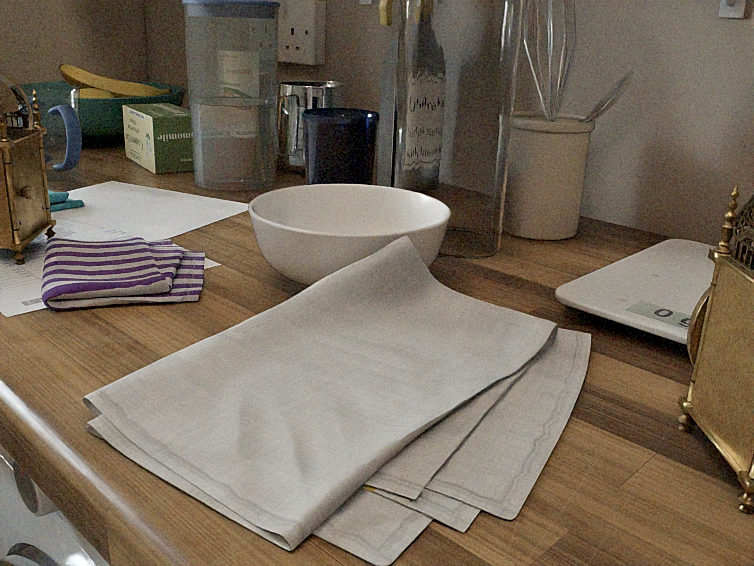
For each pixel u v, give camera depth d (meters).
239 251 0.621
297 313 0.456
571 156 0.662
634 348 0.466
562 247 0.670
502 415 0.373
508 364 0.417
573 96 0.761
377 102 0.959
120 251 0.580
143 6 1.304
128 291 0.495
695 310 0.357
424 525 0.293
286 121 0.907
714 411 0.340
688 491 0.323
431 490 0.312
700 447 0.357
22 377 0.397
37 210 0.601
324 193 0.603
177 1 1.231
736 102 0.650
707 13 0.650
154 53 1.318
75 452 0.333
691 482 0.329
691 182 0.694
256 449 0.329
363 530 0.288
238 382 0.384
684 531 0.297
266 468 0.318
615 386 0.416
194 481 0.311
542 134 0.655
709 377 0.346
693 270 0.565
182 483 0.311
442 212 0.551
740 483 0.330
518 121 0.662
